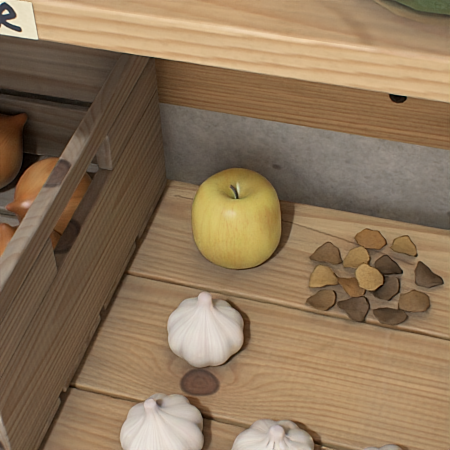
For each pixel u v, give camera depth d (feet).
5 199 2.956
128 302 2.739
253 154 3.033
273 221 2.718
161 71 2.827
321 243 2.861
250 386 2.541
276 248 2.854
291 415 2.479
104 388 2.553
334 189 3.032
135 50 1.342
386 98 2.674
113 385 2.557
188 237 2.894
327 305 2.687
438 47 1.235
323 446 2.419
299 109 2.778
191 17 1.295
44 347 2.340
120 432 2.385
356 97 2.699
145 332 2.668
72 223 2.450
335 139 2.909
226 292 2.760
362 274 2.728
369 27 1.267
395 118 2.707
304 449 2.294
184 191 3.021
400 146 2.861
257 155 3.031
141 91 2.668
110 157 2.542
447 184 2.901
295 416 2.477
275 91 2.761
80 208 2.484
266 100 2.790
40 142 3.014
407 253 2.798
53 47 2.766
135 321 2.694
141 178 2.786
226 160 3.078
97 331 2.675
